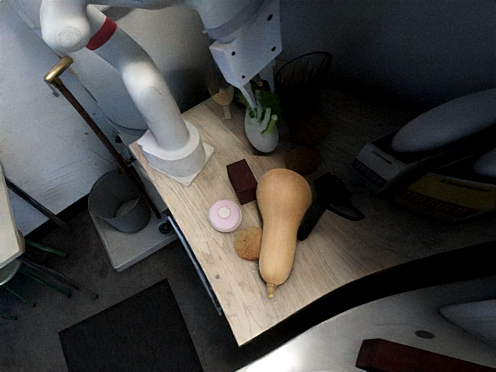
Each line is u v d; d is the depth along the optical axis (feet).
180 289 4.919
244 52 1.321
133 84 1.677
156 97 1.673
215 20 1.212
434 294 1.328
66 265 6.312
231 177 1.940
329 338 1.478
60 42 1.330
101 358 5.316
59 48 1.380
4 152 4.821
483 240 1.290
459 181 1.224
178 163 2.153
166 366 4.664
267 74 1.451
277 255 1.558
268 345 2.764
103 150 5.282
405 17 1.450
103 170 5.693
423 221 1.377
